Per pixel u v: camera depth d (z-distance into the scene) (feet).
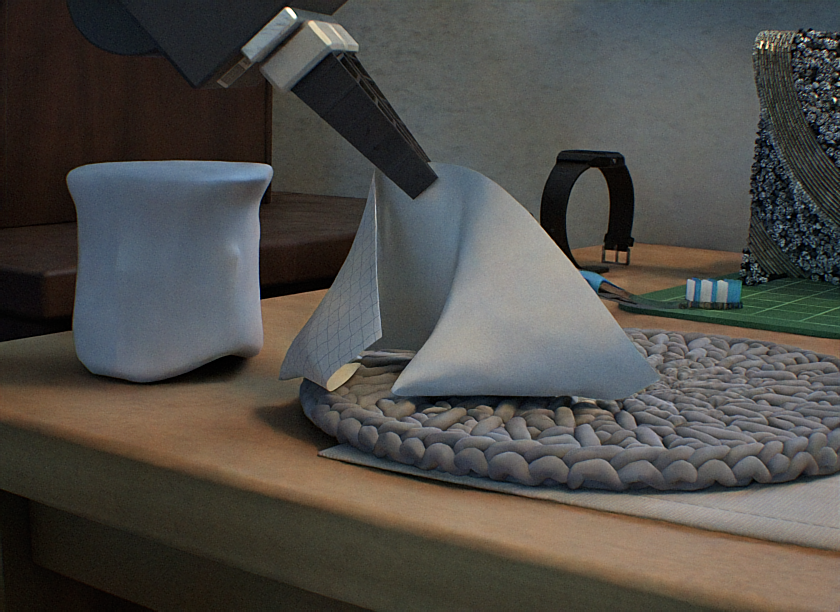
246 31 1.331
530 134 3.338
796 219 2.330
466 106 3.439
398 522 1.114
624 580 0.992
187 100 2.942
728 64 3.008
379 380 1.431
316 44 1.362
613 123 3.199
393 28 3.546
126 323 1.564
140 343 1.562
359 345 1.305
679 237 3.132
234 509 1.222
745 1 2.964
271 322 2.002
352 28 3.626
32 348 1.765
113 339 1.570
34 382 1.565
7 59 2.543
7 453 1.422
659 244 3.164
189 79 1.345
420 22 3.493
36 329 2.108
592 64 3.213
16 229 2.577
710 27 3.022
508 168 3.387
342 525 1.147
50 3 2.609
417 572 1.104
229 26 1.332
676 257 2.886
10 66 2.552
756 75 2.354
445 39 3.453
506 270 1.347
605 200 3.236
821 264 2.295
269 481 1.205
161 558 1.465
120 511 1.319
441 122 3.490
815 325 2.012
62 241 2.391
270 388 1.570
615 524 1.100
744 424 1.261
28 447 1.398
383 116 1.409
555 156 3.303
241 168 1.591
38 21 2.592
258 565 1.212
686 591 0.963
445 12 3.444
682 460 1.163
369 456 1.268
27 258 2.154
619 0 3.150
